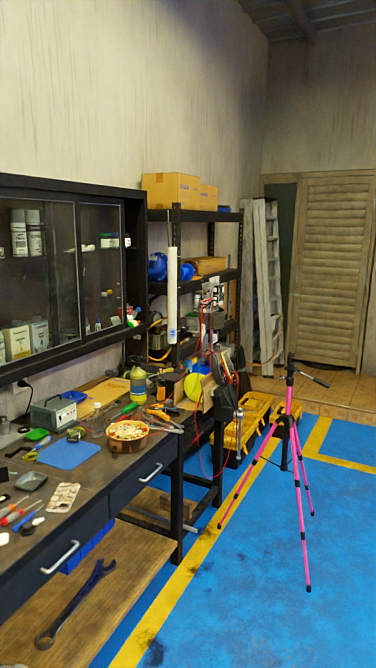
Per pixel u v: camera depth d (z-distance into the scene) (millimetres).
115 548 2245
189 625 2009
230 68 3890
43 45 2062
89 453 1834
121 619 1876
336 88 4439
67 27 2179
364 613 2087
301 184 4740
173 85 3097
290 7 3672
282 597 2163
